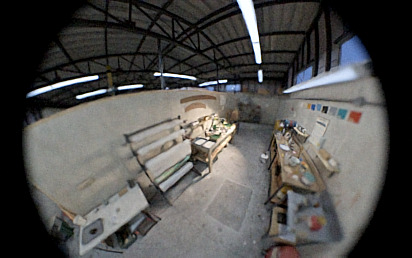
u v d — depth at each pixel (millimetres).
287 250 353
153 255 586
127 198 877
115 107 799
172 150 1411
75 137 429
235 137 4146
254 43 1048
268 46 1711
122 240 624
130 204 807
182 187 1872
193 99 2027
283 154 1375
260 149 3048
